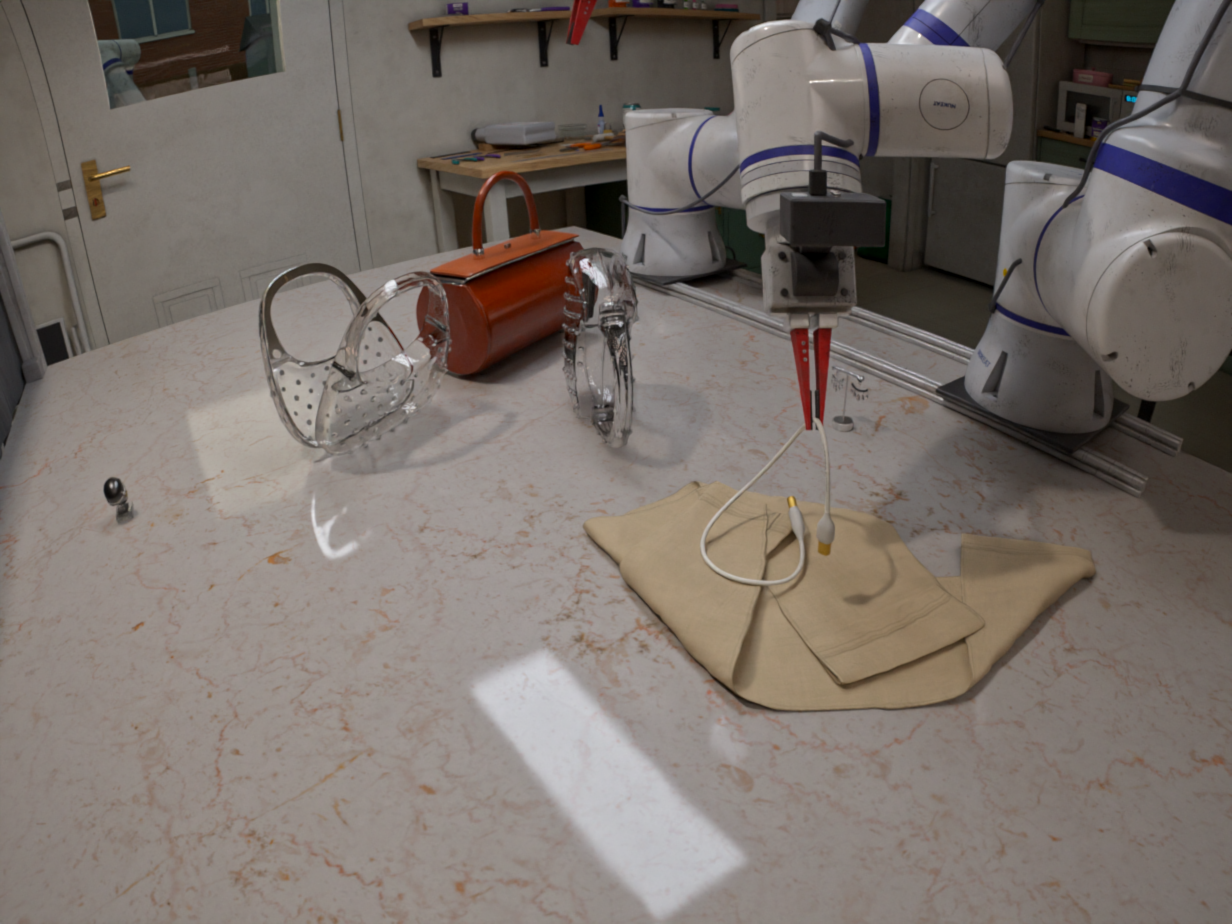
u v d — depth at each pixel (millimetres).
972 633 544
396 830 428
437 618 605
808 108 538
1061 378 758
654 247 1313
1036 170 698
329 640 583
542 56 2361
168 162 1849
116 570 666
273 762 471
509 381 1013
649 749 482
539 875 401
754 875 393
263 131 1977
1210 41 449
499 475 800
